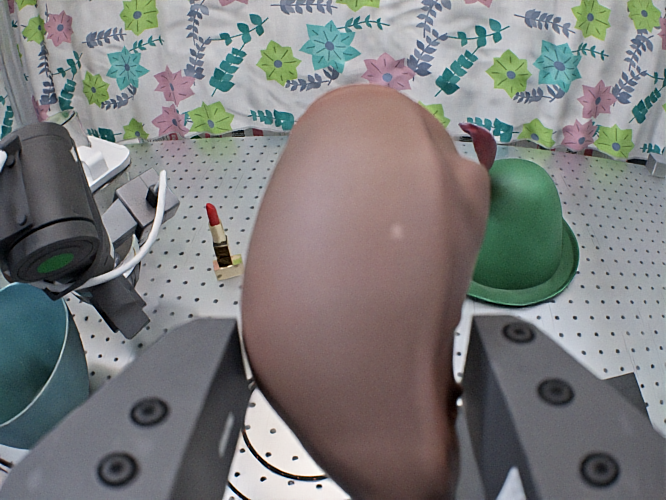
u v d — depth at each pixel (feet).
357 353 0.263
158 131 2.644
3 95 2.205
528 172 1.413
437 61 2.121
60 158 0.598
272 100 2.448
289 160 0.342
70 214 0.583
